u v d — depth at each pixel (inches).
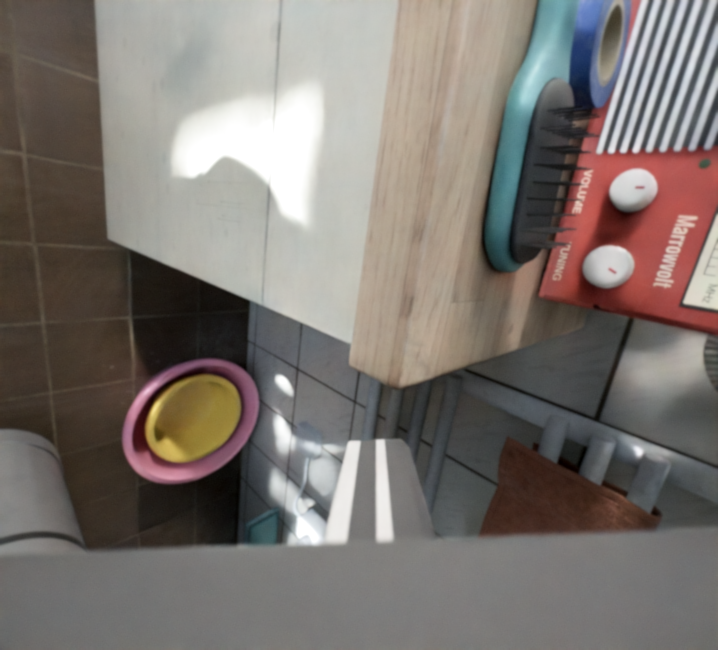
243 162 12.87
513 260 8.29
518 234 7.65
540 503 16.51
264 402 40.83
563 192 10.85
